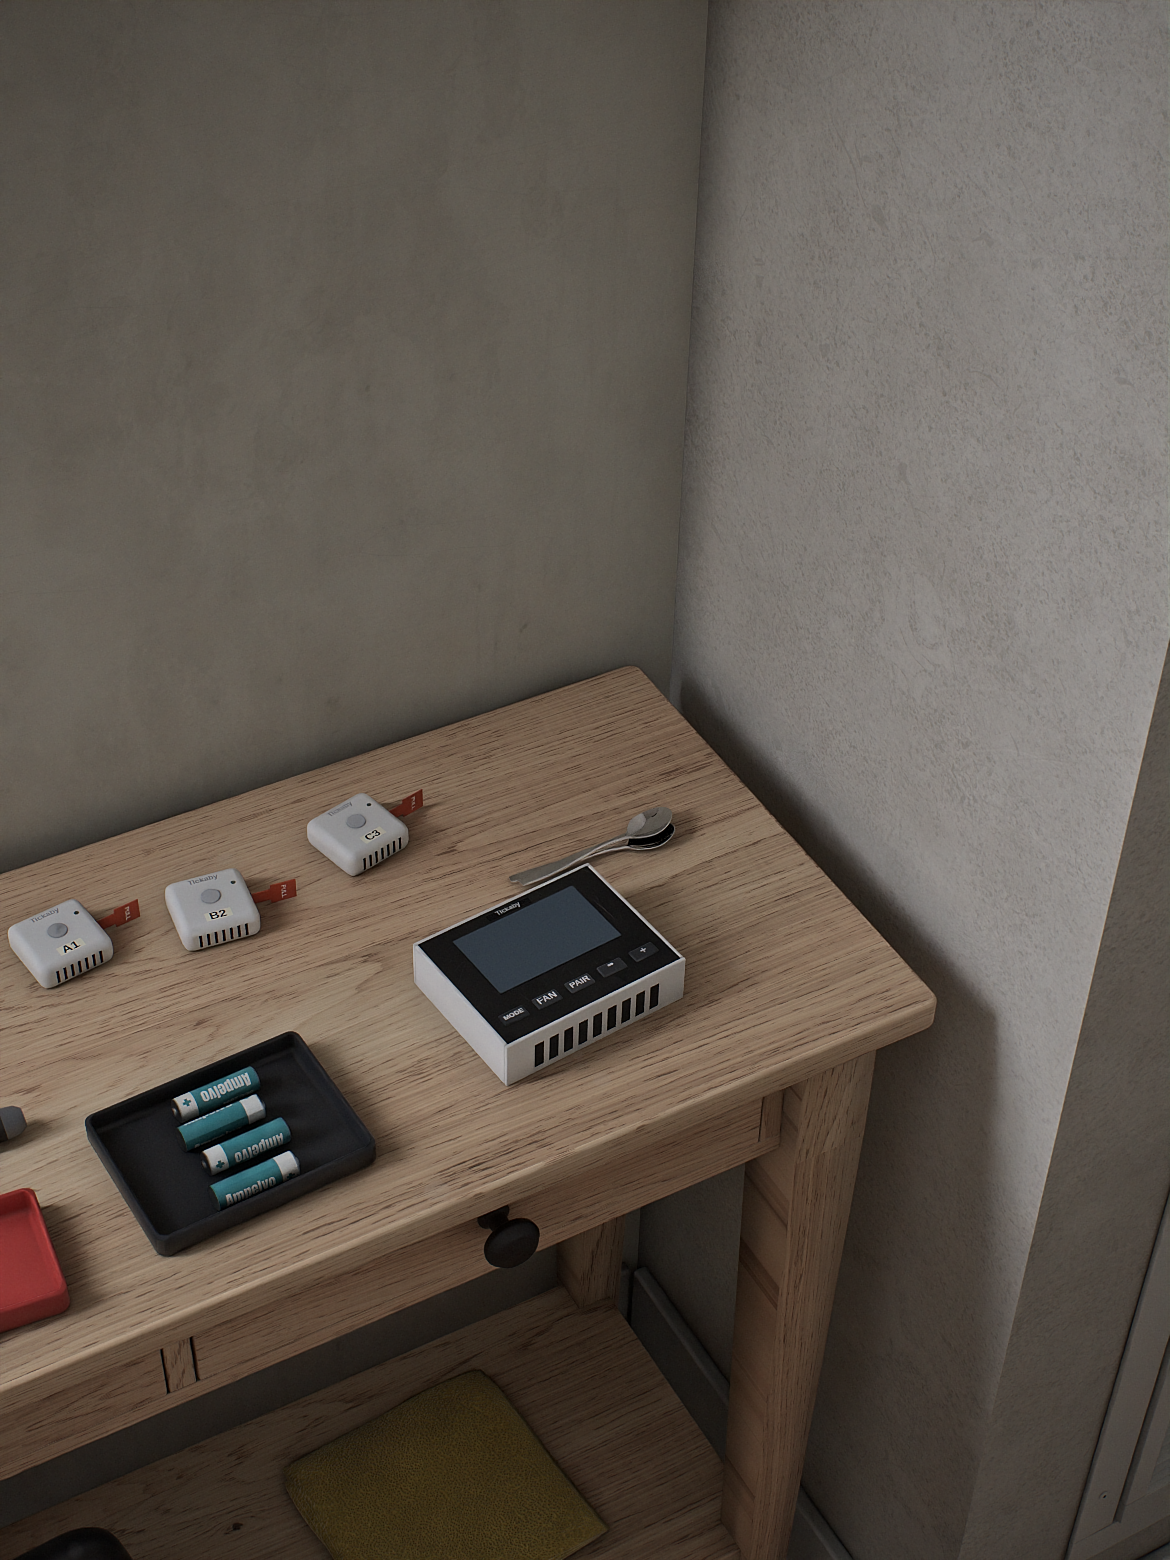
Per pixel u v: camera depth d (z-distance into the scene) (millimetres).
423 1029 1388
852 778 1511
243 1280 1252
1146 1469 1785
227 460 1400
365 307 1384
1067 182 1140
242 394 1378
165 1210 1282
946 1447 1692
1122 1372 1668
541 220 1408
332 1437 1877
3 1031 1380
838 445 1400
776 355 1431
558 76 1354
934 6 1188
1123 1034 1393
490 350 1447
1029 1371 1603
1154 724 1218
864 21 1245
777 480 1477
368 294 1379
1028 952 1389
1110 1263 1566
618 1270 1967
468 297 1416
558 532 1564
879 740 1466
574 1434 1883
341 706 1561
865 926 1458
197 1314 1241
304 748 1567
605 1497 1842
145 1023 1387
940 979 1491
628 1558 1803
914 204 1257
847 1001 1411
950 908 1453
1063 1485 1748
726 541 1561
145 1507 1827
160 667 1467
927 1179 1590
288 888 1459
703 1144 1450
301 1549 1803
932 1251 1617
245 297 1340
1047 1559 1819
